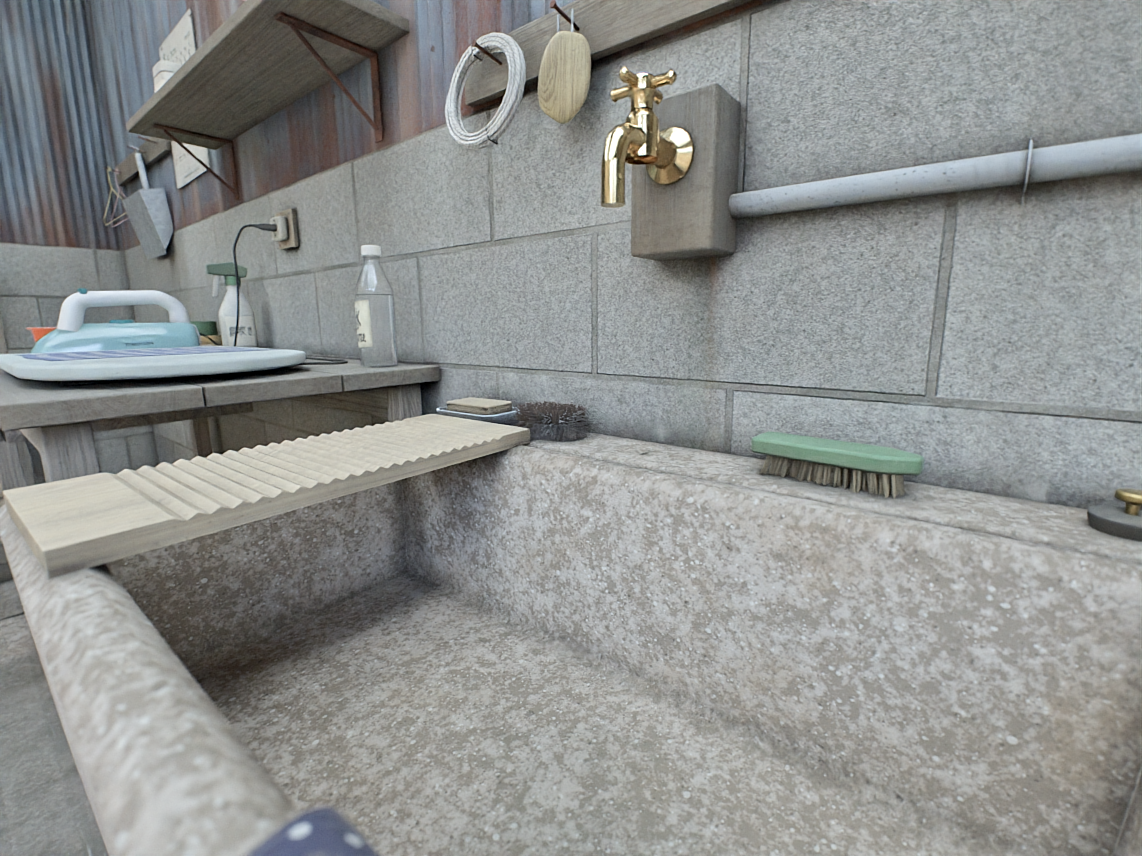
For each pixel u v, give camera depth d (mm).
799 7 507
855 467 466
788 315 561
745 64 547
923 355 490
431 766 448
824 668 433
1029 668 347
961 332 469
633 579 545
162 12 1535
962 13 432
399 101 914
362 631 648
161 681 227
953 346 474
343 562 728
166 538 369
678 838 382
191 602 585
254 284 1397
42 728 1116
